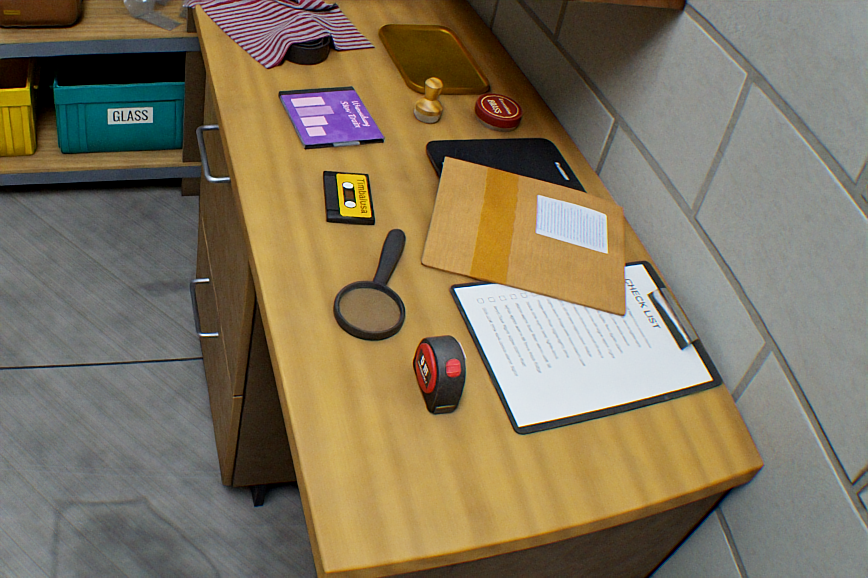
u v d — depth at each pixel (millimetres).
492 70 1411
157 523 1583
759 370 812
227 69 1365
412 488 781
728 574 814
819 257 710
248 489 1652
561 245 1046
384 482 787
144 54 2439
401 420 846
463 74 1388
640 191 1084
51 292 2056
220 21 1488
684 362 898
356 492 778
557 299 980
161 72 2486
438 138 1242
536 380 882
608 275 1010
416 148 1219
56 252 2166
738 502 821
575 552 823
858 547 601
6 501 1600
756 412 810
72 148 2279
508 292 989
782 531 724
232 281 1321
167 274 2122
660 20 1003
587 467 794
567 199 1105
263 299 979
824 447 676
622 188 1131
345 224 1082
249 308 1228
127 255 2169
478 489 779
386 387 880
